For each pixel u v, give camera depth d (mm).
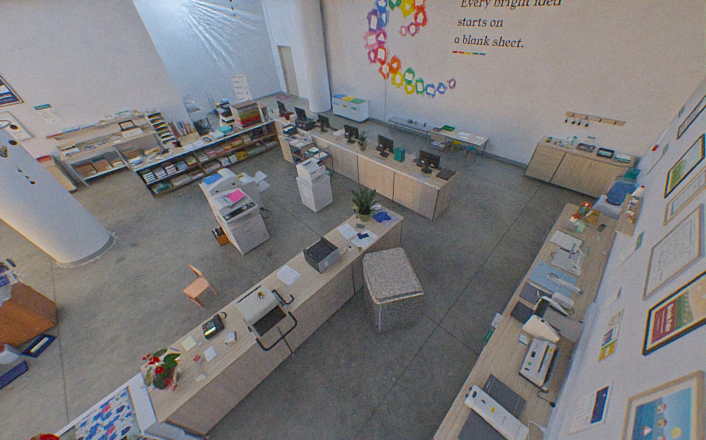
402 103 8387
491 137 6956
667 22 4126
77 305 4316
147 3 8429
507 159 6950
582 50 4943
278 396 3184
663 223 2404
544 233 4983
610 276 2961
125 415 2329
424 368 3333
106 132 7363
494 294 4068
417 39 7016
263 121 7734
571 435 1859
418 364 3372
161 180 6924
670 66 4322
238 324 2925
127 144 7812
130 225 5819
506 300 3981
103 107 7098
